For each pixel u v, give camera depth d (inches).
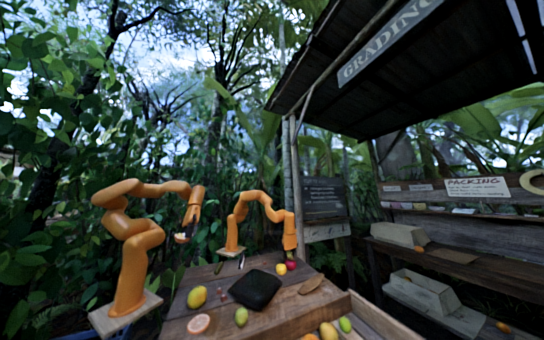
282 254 39.55
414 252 44.18
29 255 24.11
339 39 38.21
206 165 78.19
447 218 50.76
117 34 54.46
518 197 37.03
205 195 81.70
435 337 42.81
